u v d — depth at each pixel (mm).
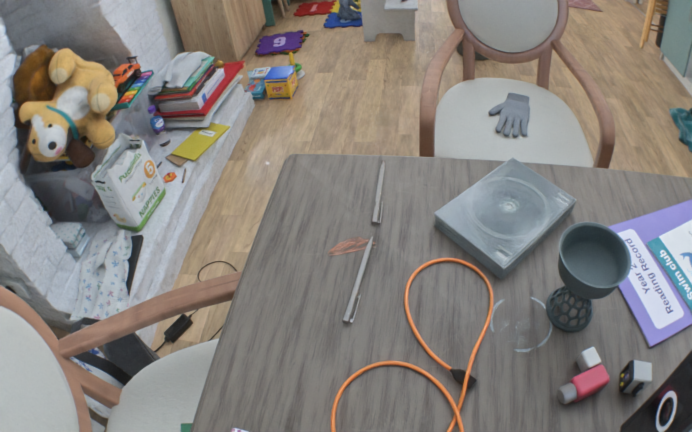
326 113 2236
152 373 814
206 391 511
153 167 1574
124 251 1454
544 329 521
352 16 3045
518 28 1294
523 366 491
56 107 1328
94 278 1360
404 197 706
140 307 751
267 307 591
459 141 1207
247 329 570
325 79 2485
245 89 2409
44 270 1278
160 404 758
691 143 1807
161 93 1909
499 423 447
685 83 2241
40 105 1277
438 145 1211
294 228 685
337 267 626
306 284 612
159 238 1540
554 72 2375
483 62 2487
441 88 2307
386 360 522
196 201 1768
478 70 2422
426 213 679
